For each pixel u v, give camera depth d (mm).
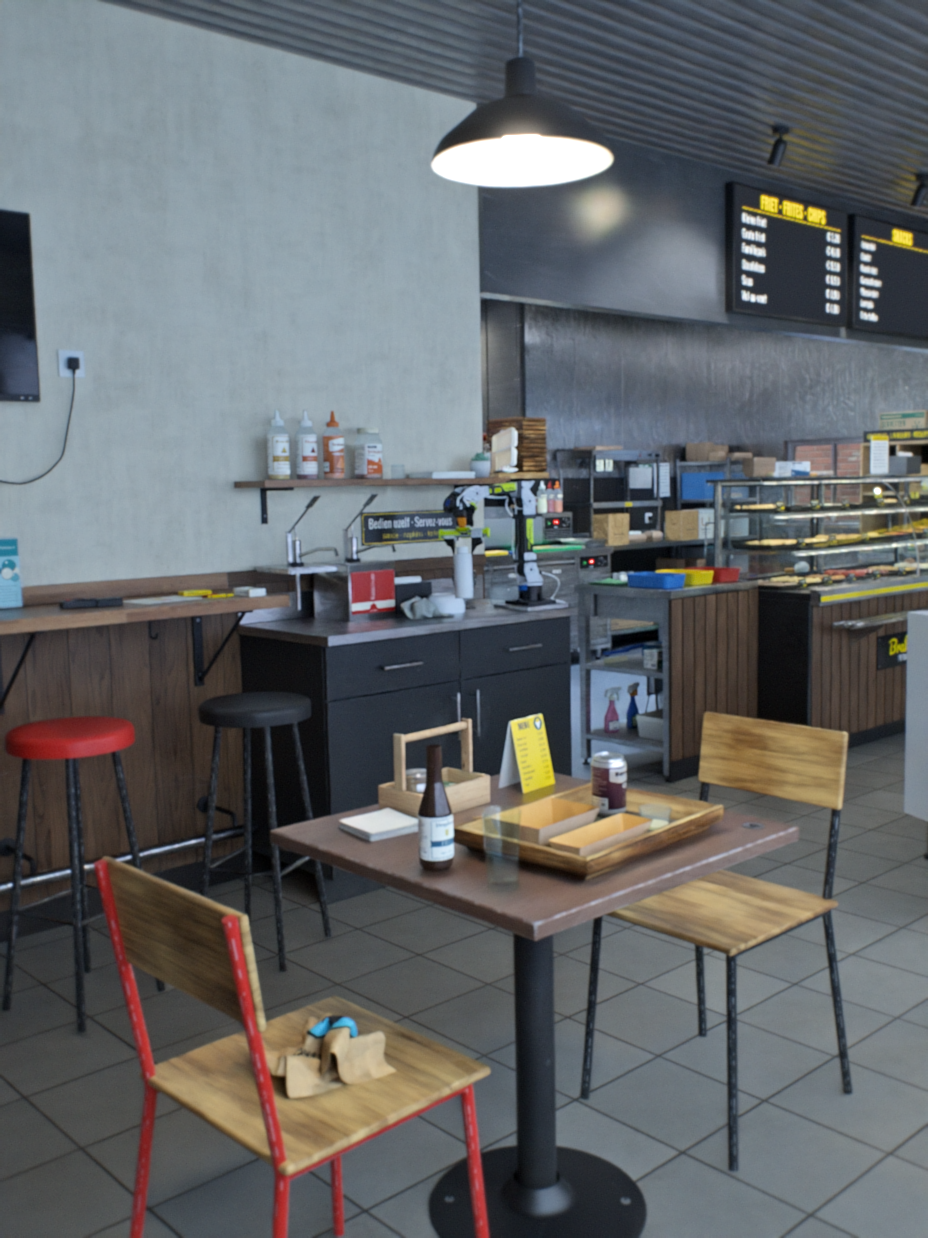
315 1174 2440
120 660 3959
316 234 4372
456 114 4784
